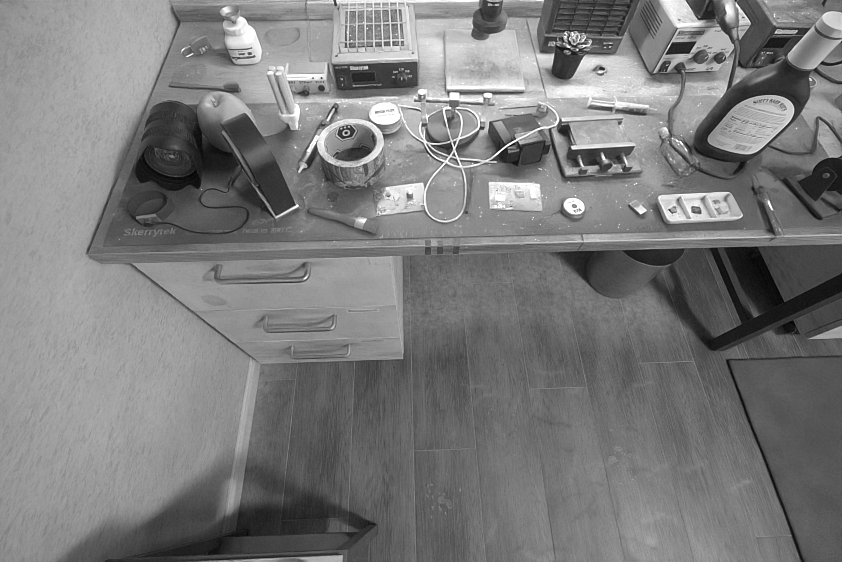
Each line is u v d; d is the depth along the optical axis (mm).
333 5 902
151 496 804
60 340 608
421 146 747
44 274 585
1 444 518
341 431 1257
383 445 1239
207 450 1021
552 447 1241
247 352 1172
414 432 1257
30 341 561
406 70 780
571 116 787
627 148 709
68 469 615
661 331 1417
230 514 1109
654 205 689
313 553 659
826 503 1172
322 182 706
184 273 744
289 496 1174
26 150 563
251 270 743
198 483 975
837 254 1215
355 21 809
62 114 623
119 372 727
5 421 524
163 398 850
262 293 830
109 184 716
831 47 545
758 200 696
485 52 857
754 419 1273
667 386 1329
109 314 707
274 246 648
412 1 903
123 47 761
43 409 577
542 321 1430
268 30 908
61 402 607
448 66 835
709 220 664
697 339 1404
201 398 1000
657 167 728
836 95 823
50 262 595
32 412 561
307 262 720
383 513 1157
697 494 1185
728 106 656
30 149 569
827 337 1310
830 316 1241
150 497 801
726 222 674
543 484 1194
